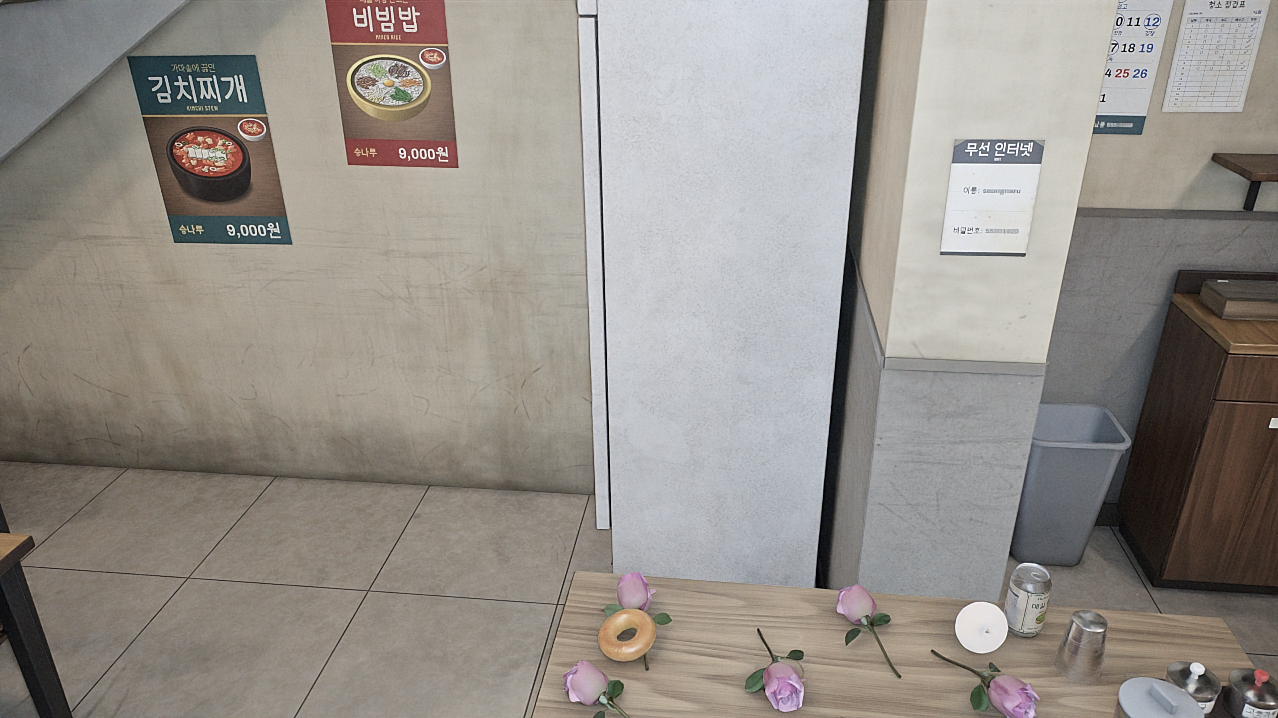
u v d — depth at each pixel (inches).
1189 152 101.36
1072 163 61.91
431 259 117.72
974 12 58.61
